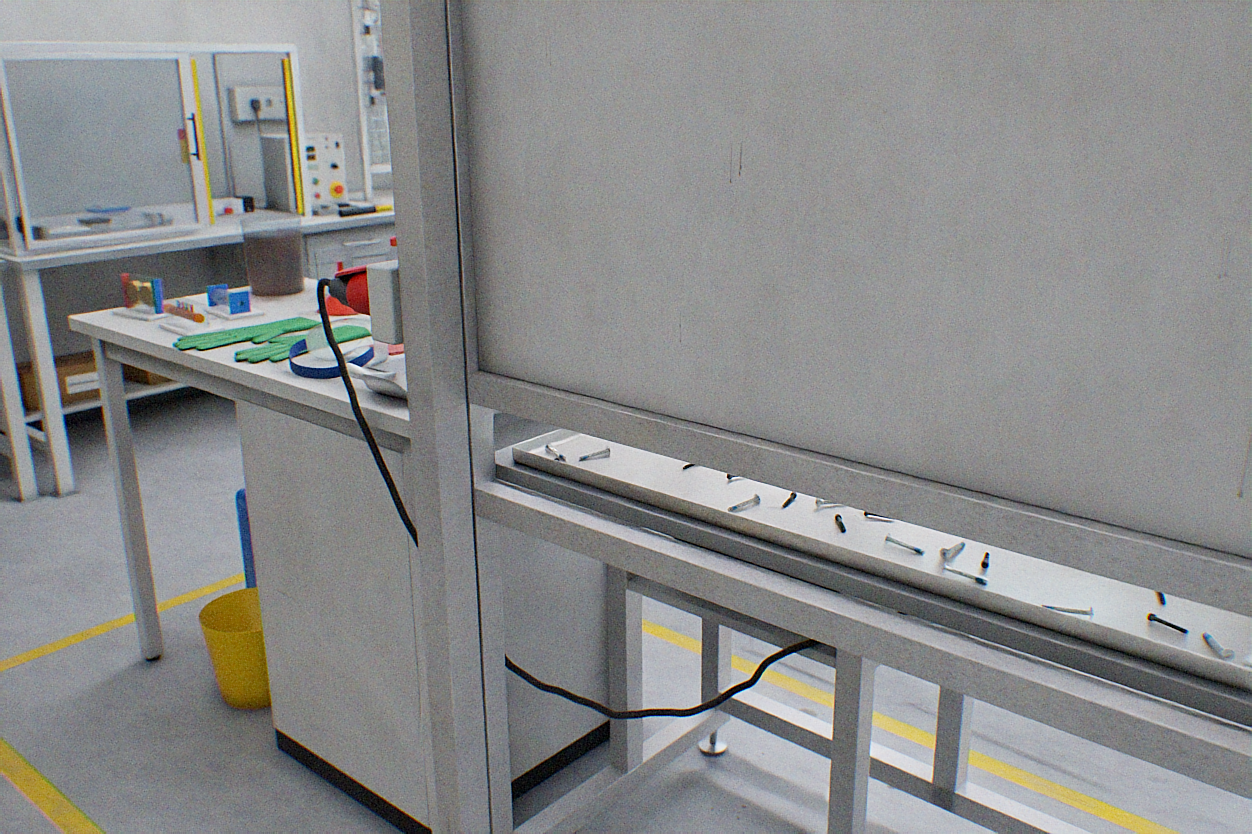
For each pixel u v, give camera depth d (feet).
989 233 3.517
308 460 6.613
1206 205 3.093
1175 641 3.757
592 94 4.455
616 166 4.460
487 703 5.806
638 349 4.611
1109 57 3.168
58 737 7.922
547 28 4.530
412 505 5.990
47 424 12.128
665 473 5.339
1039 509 3.607
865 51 3.649
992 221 3.502
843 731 5.697
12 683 8.624
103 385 8.228
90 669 8.814
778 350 4.151
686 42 4.102
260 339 7.245
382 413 5.803
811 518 4.797
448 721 5.680
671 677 8.617
